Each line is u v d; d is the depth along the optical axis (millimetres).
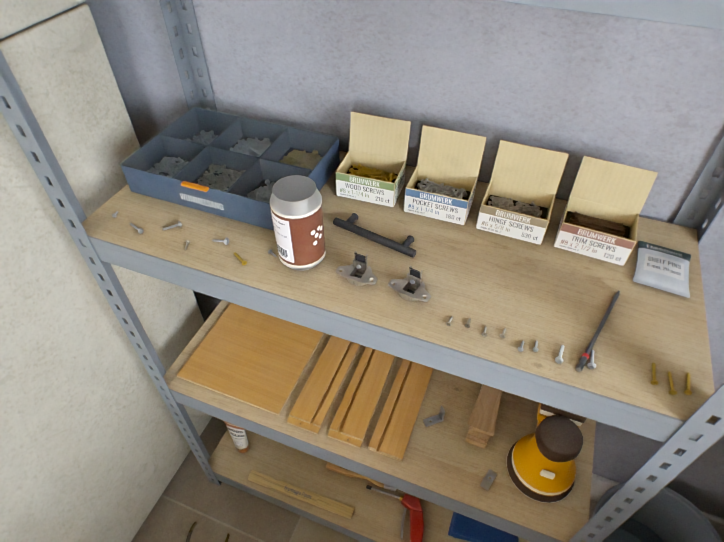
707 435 531
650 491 642
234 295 698
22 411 859
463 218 748
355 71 796
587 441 972
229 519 1364
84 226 755
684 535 1186
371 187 773
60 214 721
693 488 1211
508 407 1023
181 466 1465
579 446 818
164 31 879
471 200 764
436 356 619
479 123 778
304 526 1351
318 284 673
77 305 912
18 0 673
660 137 692
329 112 866
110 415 1080
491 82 728
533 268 694
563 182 792
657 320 630
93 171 866
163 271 726
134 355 1103
